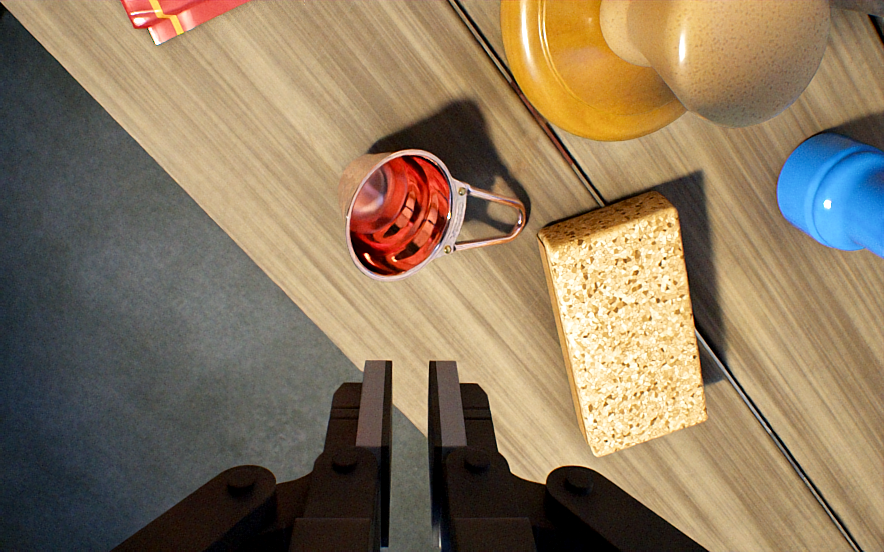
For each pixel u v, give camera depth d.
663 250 0.340
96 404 1.286
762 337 0.396
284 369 1.299
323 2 0.316
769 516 0.438
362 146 0.339
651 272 0.343
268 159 0.337
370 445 0.144
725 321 0.390
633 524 0.124
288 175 0.340
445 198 0.326
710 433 0.414
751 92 0.201
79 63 0.315
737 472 0.425
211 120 0.329
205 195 0.340
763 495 0.433
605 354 0.356
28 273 1.195
